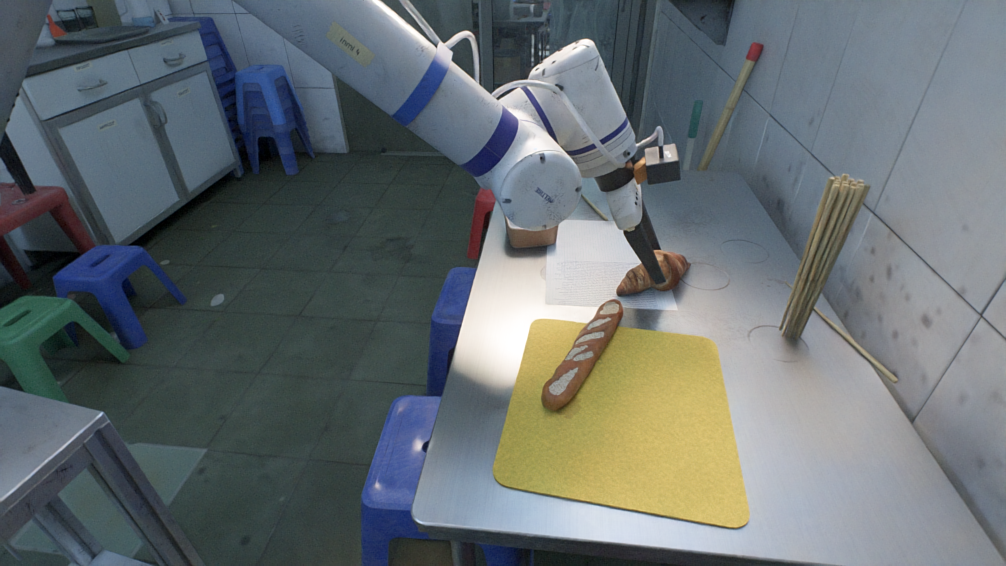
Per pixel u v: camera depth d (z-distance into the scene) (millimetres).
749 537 516
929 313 650
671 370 707
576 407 656
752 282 879
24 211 1674
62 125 1872
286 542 1204
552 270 923
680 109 2074
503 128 574
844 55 878
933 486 558
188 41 2477
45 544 1212
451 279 1302
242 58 3043
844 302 840
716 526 526
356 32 484
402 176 2975
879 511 536
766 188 1179
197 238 2421
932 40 669
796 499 549
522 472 580
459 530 533
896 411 643
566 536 521
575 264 937
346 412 1525
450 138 562
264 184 2924
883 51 771
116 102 2094
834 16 917
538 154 569
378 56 498
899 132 725
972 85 600
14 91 597
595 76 689
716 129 1361
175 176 2436
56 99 1845
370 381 1630
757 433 620
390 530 813
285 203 2713
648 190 1191
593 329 739
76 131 1934
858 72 833
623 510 543
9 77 576
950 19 639
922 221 671
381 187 2854
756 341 756
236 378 1652
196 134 2571
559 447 606
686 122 1964
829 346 744
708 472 575
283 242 2371
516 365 726
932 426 636
